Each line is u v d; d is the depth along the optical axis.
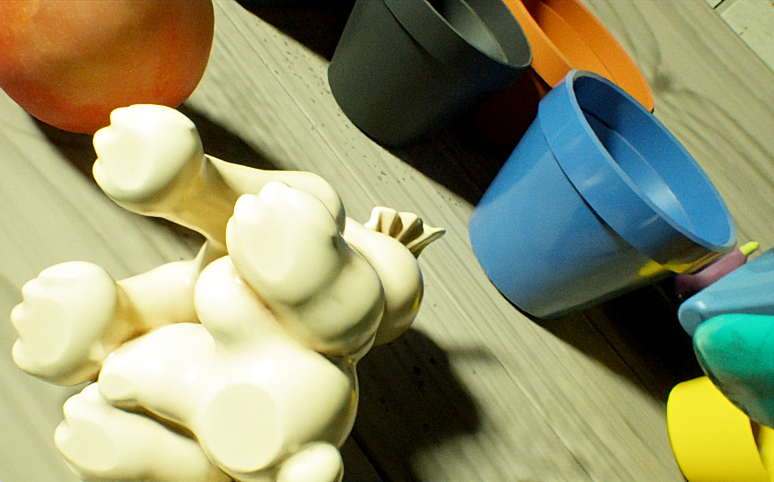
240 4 0.407
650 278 0.362
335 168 0.368
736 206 0.582
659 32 0.579
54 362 0.187
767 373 0.060
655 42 0.582
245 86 0.360
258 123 0.348
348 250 0.172
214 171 0.186
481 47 0.435
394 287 0.250
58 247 0.238
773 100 0.552
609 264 0.352
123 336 0.192
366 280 0.174
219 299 0.171
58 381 0.191
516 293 0.388
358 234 0.259
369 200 0.370
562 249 0.357
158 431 0.186
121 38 0.223
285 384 0.169
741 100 0.562
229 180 0.190
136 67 0.231
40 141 0.260
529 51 0.406
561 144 0.342
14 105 0.262
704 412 0.379
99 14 0.219
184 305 0.208
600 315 0.460
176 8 0.233
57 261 0.234
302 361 0.173
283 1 0.422
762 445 0.417
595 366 0.416
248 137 0.337
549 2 0.557
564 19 0.564
